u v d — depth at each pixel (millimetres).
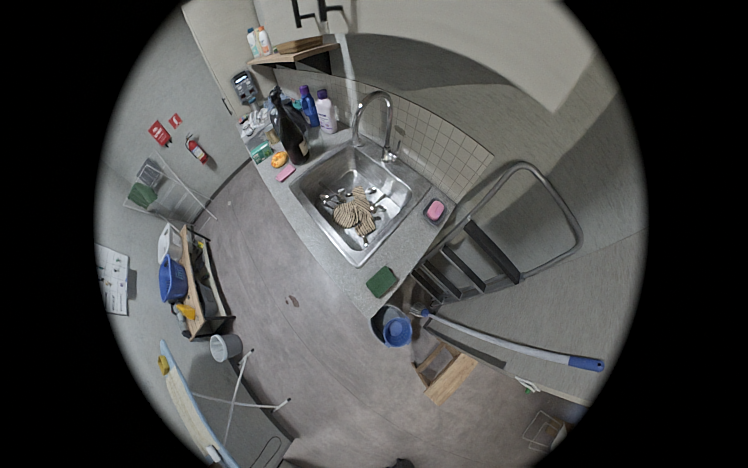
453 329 786
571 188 199
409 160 709
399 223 606
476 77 266
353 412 841
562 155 189
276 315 1200
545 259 375
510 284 509
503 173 390
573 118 118
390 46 354
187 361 420
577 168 162
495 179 430
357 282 519
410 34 111
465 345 576
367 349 1124
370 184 893
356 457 562
